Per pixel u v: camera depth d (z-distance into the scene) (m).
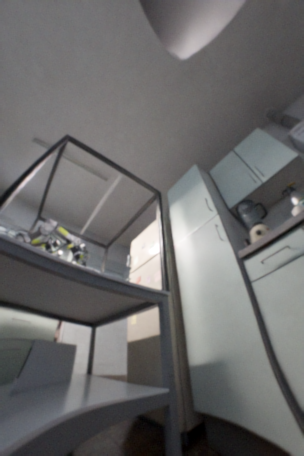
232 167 1.648
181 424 0.663
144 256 1.659
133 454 0.652
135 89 1.561
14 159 1.947
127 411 0.494
